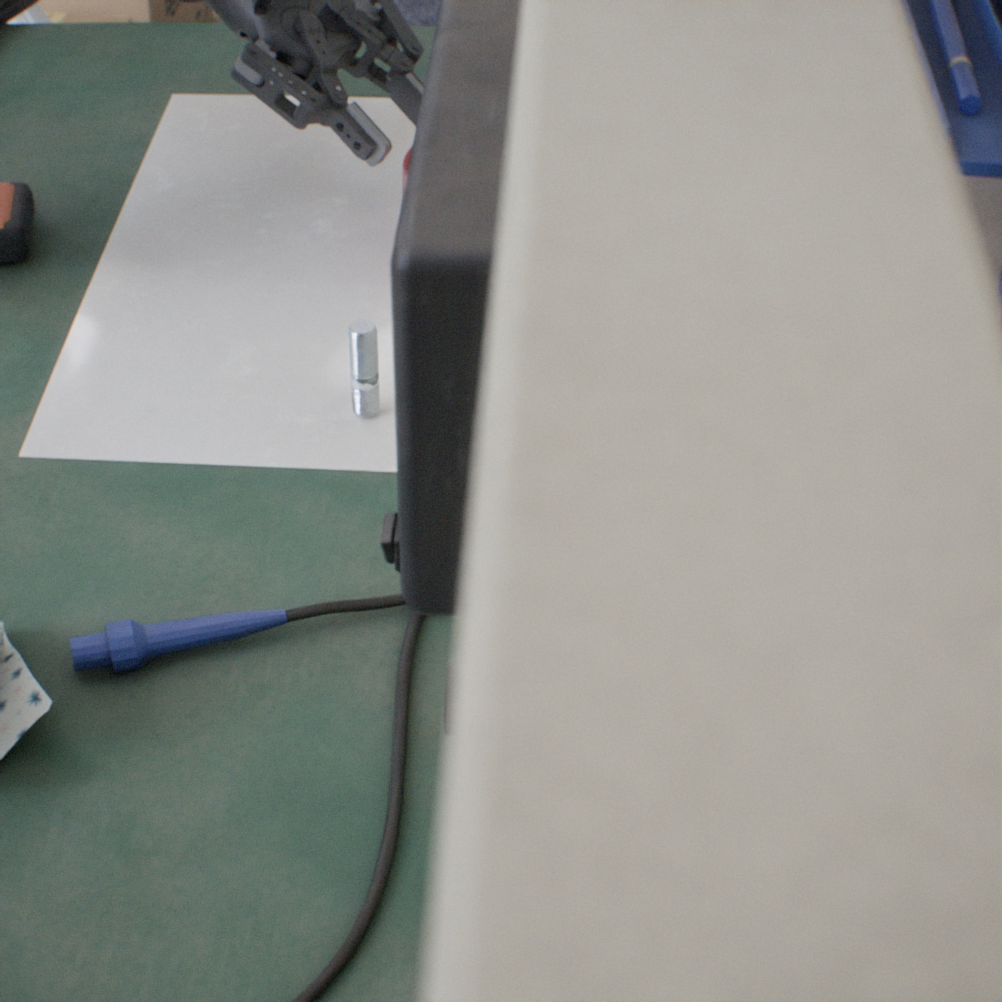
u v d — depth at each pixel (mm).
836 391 149
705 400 147
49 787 753
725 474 140
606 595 129
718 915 107
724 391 148
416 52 1096
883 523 136
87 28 1330
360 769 765
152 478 913
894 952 105
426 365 422
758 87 191
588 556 132
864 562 132
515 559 132
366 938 697
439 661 816
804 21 205
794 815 114
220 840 733
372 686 803
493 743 119
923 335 155
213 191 1135
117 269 1064
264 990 676
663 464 141
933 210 172
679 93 190
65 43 1310
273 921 702
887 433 144
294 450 931
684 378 150
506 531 135
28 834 733
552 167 177
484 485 141
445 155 437
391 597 834
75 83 1258
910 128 185
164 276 1058
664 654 125
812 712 121
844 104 189
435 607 476
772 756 117
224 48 1300
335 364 990
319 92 1064
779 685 122
